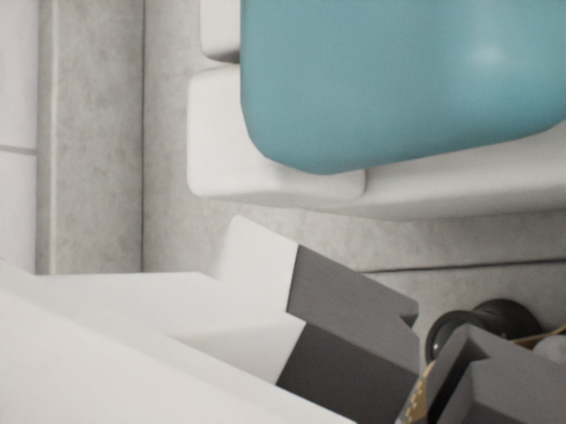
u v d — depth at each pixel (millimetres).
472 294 585
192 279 103
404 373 107
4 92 652
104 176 676
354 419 108
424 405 517
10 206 650
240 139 502
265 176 495
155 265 685
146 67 698
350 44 429
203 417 65
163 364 68
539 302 567
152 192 690
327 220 629
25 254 654
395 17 414
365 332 109
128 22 693
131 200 687
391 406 108
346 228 623
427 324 596
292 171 499
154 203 689
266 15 462
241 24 478
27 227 656
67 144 662
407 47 409
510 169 497
